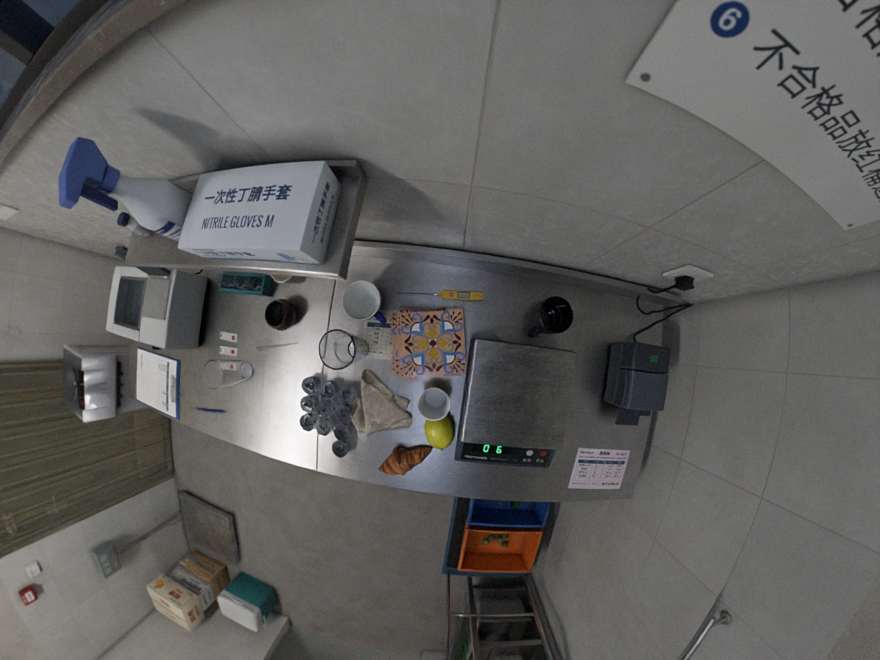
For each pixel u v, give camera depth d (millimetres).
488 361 603
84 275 772
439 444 626
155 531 1134
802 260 254
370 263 711
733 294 513
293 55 148
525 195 362
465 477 691
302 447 692
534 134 237
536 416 598
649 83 133
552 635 935
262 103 199
